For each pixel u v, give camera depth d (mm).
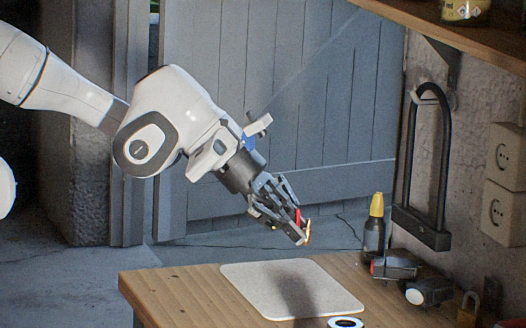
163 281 2155
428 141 2279
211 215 4838
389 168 5191
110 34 4569
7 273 4463
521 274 2029
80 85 2283
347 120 5061
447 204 2234
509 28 1875
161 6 4551
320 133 5014
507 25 1896
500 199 2005
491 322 2062
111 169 4674
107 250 4719
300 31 4854
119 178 4691
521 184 1971
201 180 4781
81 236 4729
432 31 1878
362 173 5131
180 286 2139
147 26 4577
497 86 2064
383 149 5183
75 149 4638
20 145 4992
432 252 2288
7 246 4703
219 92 4750
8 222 4936
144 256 4682
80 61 4557
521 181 1970
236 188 2195
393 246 2422
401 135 2374
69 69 2261
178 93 2176
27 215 5021
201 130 2177
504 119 2053
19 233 4833
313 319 2040
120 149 2186
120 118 2305
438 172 2254
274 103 4851
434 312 2089
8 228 4876
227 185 2204
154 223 4758
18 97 2199
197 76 4689
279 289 2138
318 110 4983
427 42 2266
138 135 2175
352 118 5070
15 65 2181
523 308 2030
